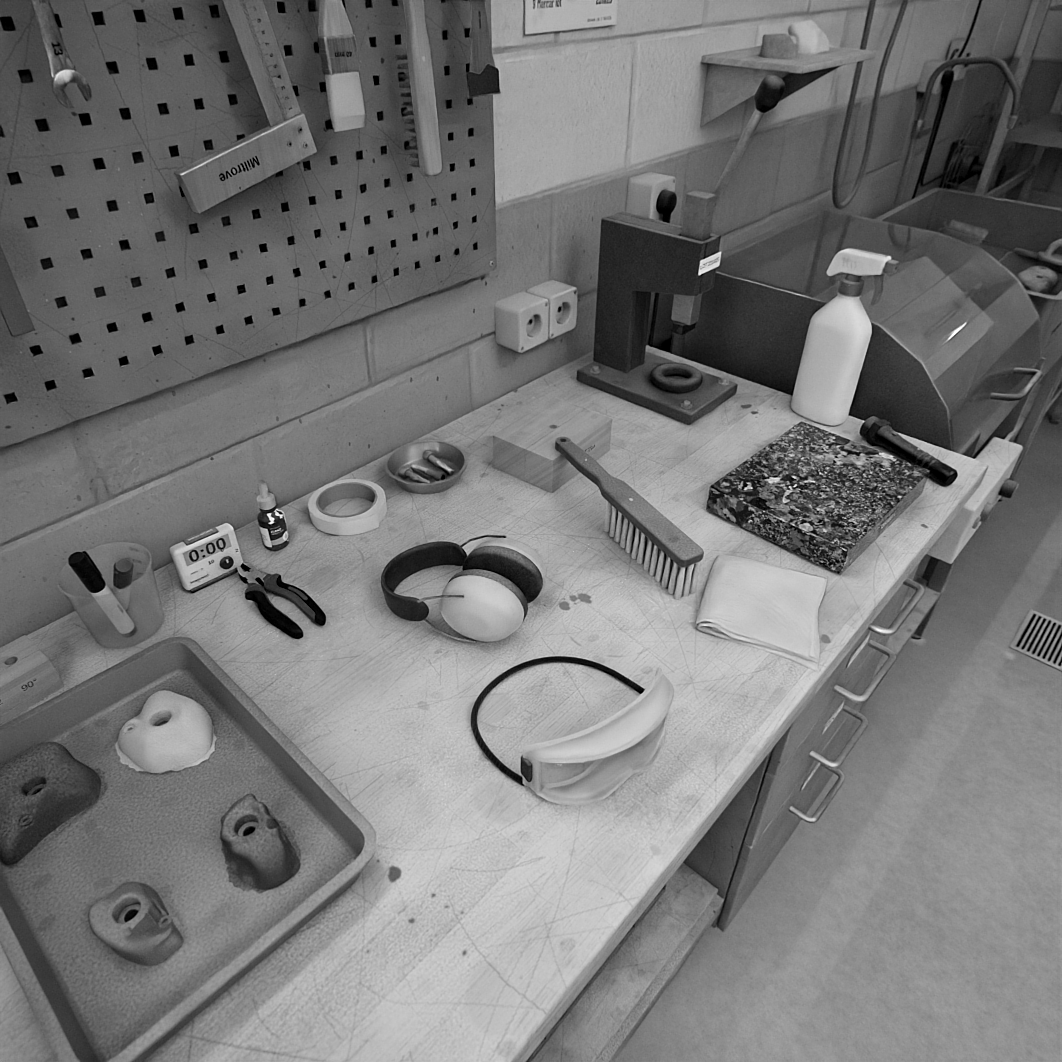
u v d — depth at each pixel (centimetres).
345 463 116.5
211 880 64.9
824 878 159.5
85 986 58.3
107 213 76.2
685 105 142.4
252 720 74.4
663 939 127.4
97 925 58.7
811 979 144.1
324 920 62.7
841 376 120.8
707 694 81.7
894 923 152.4
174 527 99.1
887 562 99.1
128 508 93.3
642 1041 135.8
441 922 62.7
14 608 88.0
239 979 58.7
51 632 88.2
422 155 94.1
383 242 102.2
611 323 133.2
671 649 86.8
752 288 141.0
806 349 123.4
